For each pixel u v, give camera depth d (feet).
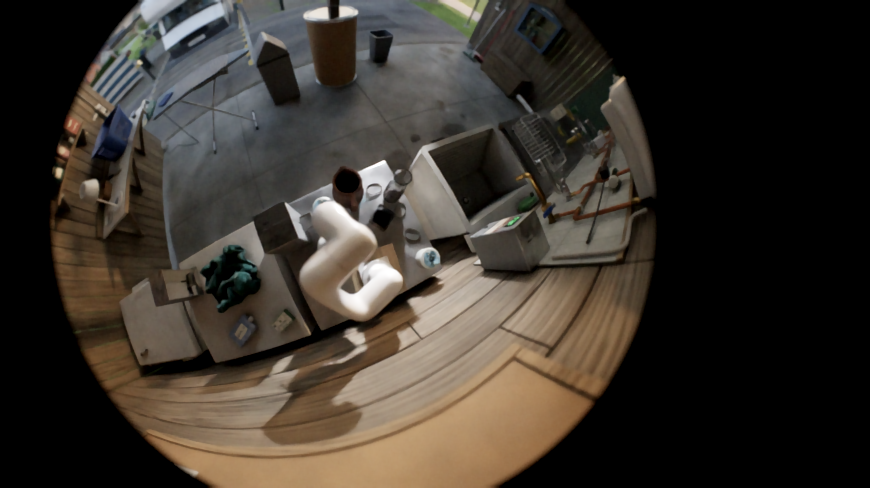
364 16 8.651
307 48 7.462
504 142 2.994
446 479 0.177
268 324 2.214
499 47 6.225
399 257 2.455
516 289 1.134
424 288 2.481
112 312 1.839
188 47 8.272
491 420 0.337
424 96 6.645
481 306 1.262
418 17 9.003
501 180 3.484
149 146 4.863
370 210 2.589
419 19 8.893
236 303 2.107
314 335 2.551
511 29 4.761
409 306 2.126
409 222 2.561
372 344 1.605
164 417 0.609
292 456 0.434
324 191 2.640
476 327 1.053
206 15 7.029
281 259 2.632
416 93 6.668
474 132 3.001
